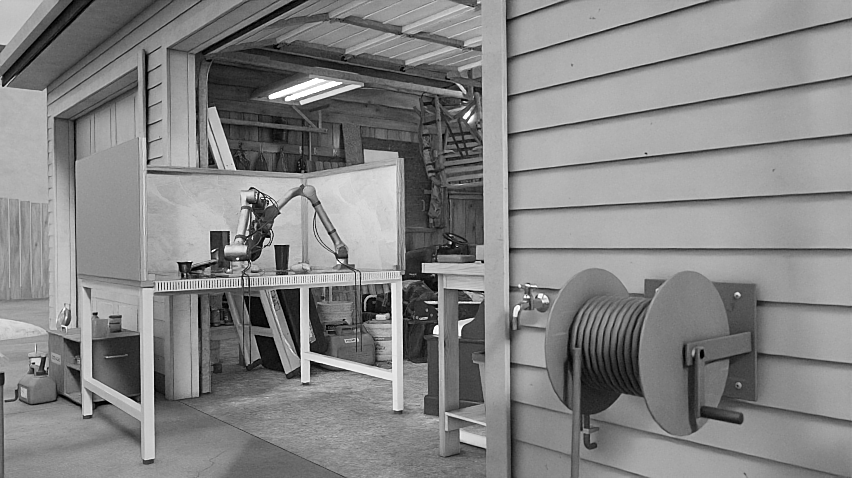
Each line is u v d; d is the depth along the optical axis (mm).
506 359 2130
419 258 8988
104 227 3460
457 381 3171
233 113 8049
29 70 6334
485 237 2189
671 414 1385
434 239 9916
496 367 2158
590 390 1592
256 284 3351
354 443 3356
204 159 4519
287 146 8457
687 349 1401
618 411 1863
